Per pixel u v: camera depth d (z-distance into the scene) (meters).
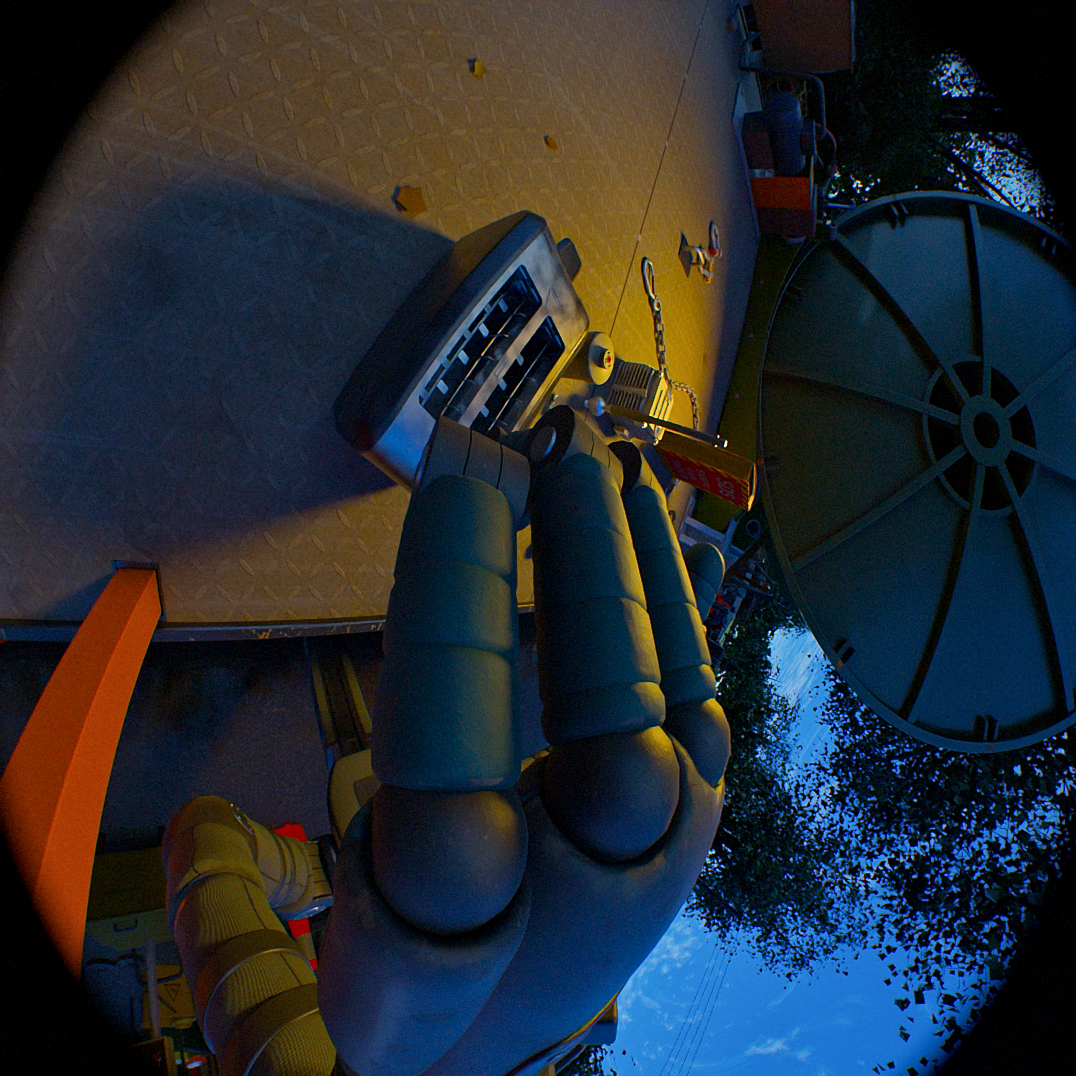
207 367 0.176
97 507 0.116
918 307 0.600
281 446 0.264
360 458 0.340
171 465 0.175
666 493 1.074
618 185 0.425
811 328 1.003
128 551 0.152
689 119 0.451
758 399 1.176
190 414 0.177
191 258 0.124
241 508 0.248
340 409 0.244
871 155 1.463
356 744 0.604
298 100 0.115
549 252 0.229
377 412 0.196
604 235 0.458
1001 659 0.383
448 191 0.270
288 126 0.125
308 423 0.279
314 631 0.350
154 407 0.145
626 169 0.418
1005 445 0.363
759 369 1.135
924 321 0.592
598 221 0.436
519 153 0.295
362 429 0.200
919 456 0.694
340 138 0.164
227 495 0.232
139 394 0.129
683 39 0.307
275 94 0.098
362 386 0.228
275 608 0.310
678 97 0.397
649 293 0.595
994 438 0.410
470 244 0.248
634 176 0.438
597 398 0.562
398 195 0.237
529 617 2.444
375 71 0.141
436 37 0.148
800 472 1.099
